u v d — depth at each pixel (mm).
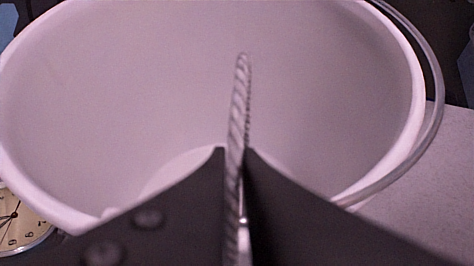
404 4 2290
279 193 53
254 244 54
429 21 2134
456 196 466
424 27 2087
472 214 447
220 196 52
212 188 54
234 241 97
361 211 453
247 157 83
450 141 534
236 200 92
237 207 93
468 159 509
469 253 412
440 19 2149
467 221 441
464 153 517
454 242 422
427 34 2032
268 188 56
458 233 430
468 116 571
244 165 86
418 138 540
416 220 443
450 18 2155
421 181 484
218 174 64
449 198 464
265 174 65
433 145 529
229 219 93
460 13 2195
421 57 1874
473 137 539
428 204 458
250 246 60
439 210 452
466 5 2265
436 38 2001
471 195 467
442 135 543
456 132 547
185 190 52
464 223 439
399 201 462
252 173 68
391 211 452
